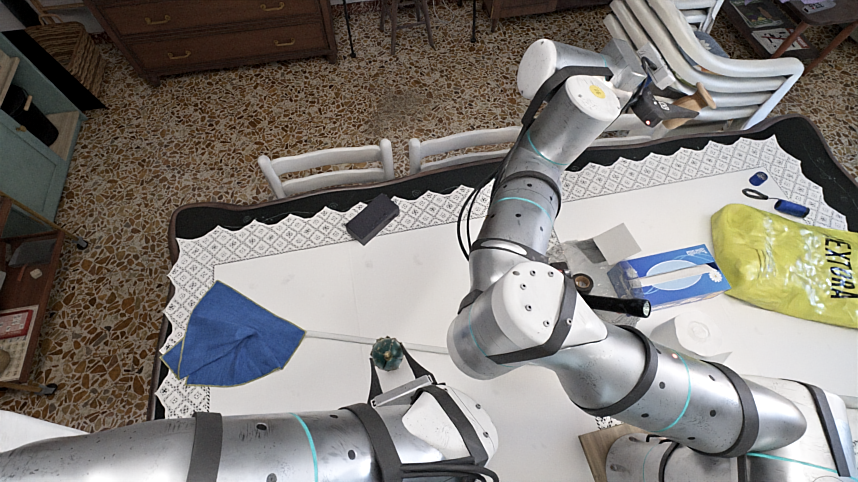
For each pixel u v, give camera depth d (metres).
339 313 0.994
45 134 2.133
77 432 0.269
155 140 2.294
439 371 0.929
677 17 1.218
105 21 2.091
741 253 0.985
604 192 1.155
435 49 2.640
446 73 2.534
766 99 1.458
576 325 0.426
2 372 1.543
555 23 2.756
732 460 0.525
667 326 0.894
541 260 0.552
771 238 1.010
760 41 2.432
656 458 0.693
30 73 2.063
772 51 2.388
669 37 1.274
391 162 1.280
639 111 0.763
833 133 2.287
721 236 1.032
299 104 2.418
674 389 0.443
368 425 0.359
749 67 1.311
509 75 2.522
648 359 0.443
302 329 0.958
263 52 2.405
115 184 2.153
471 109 2.390
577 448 0.854
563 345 0.421
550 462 0.842
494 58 2.596
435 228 1.104
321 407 0.895
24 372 1.535
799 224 1.075
